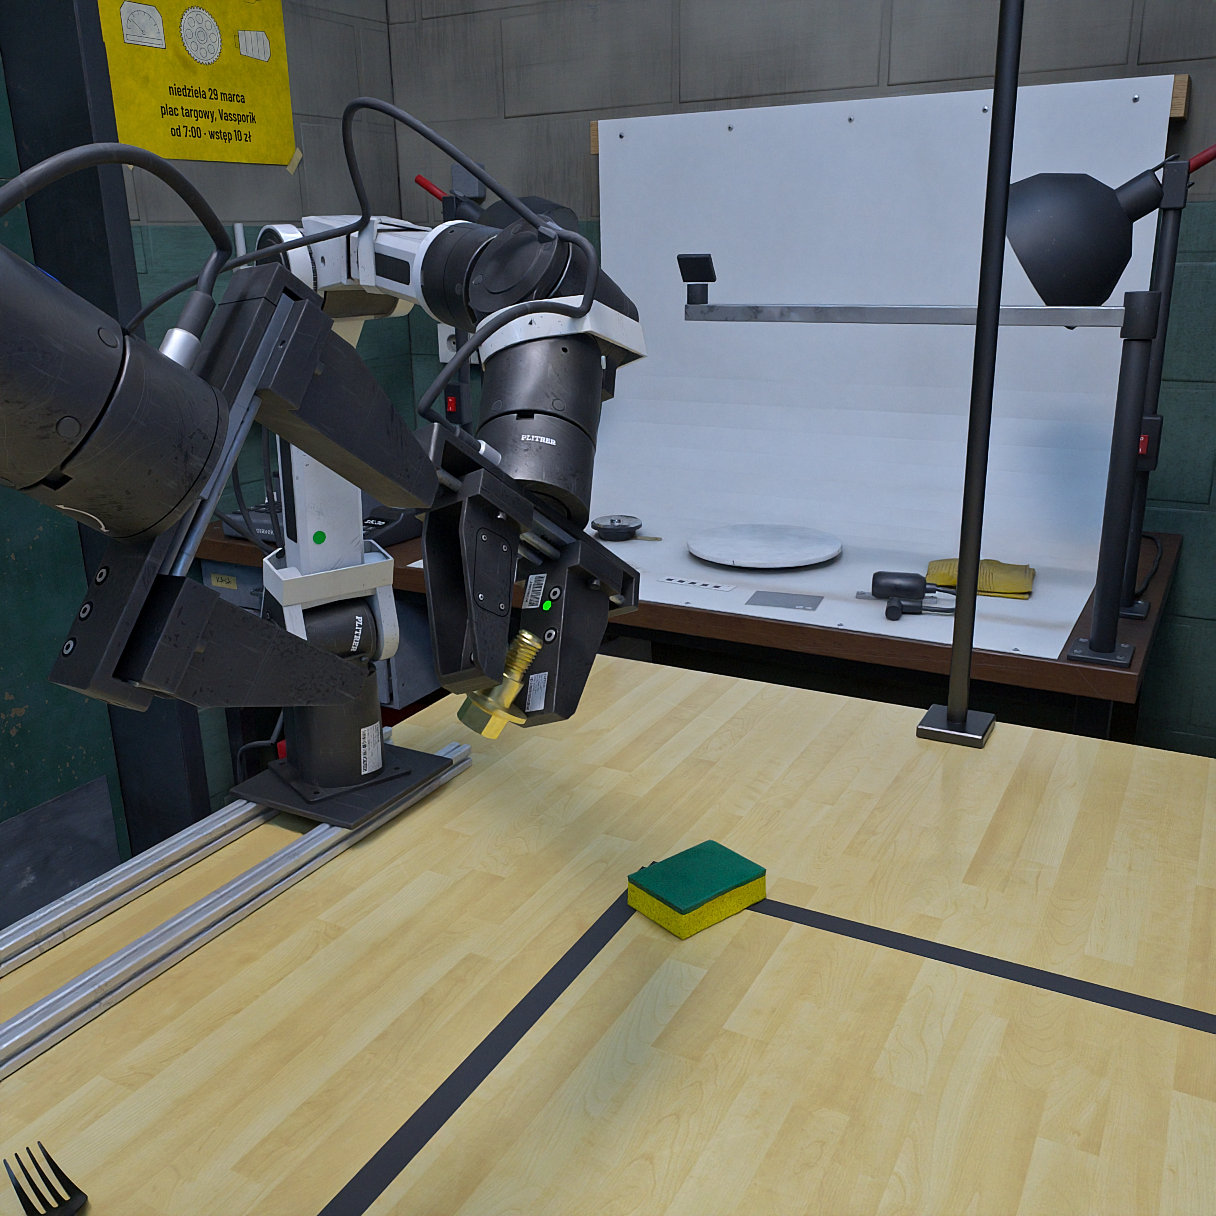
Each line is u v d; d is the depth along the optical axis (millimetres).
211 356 374
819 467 2110
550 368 531
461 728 1096
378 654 920
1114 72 1828
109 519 338
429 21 2400
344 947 755
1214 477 1916
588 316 543
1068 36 1844
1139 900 790
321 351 382
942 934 756
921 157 1929
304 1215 546
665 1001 695
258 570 2067
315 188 2326
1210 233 1823
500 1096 620
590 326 542
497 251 574
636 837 888
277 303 376
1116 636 1388
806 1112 604
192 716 2218
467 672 465
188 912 762
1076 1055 642
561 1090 623
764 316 1480
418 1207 549
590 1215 543
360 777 916
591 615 532
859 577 1739
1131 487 1325
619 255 2247
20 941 738
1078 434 1917
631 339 581
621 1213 543
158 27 1955
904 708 1122
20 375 298
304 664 393
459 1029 674
